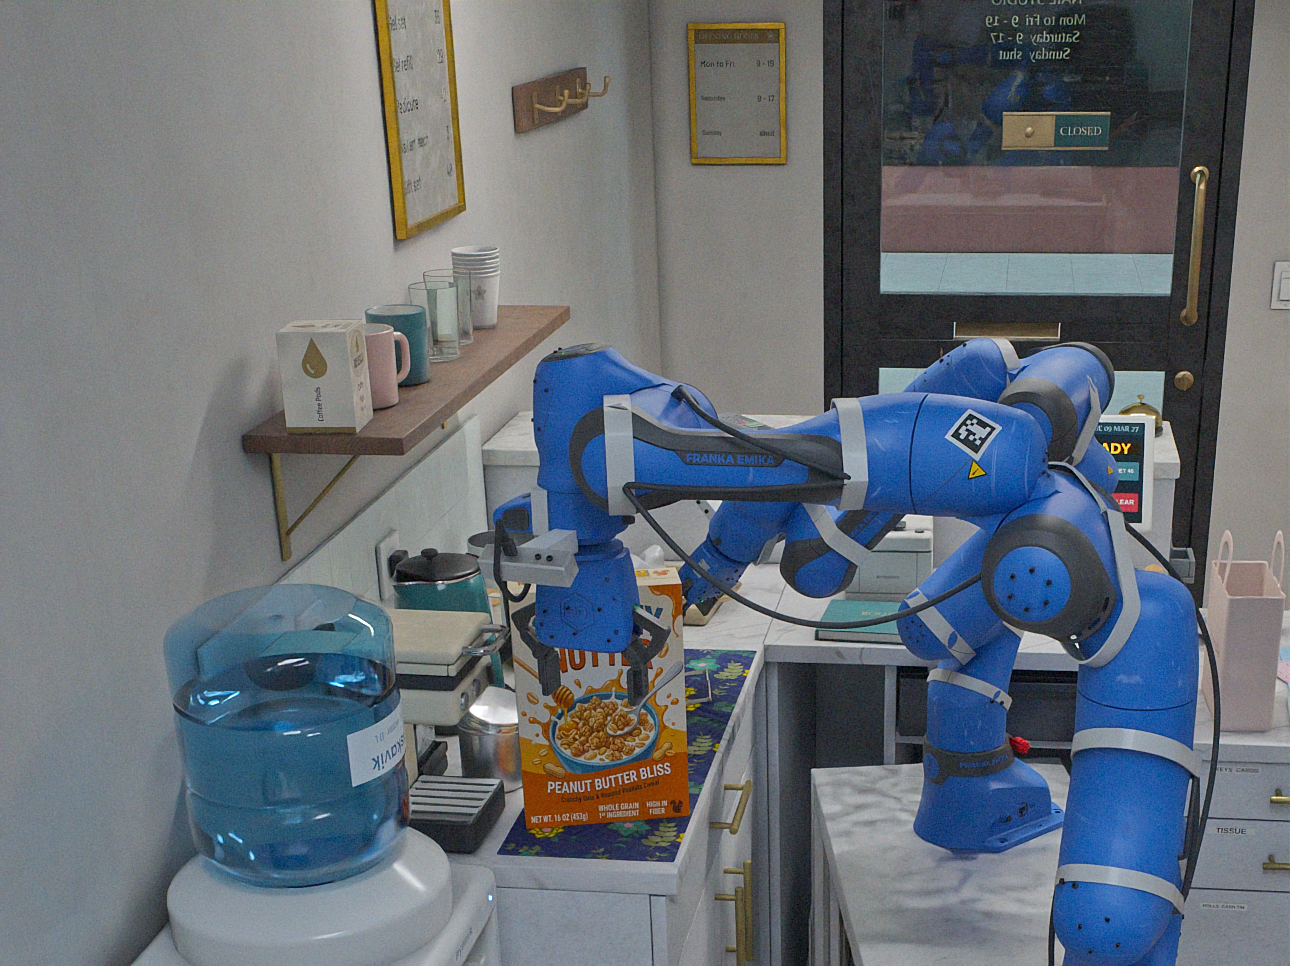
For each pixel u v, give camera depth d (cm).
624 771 231.1
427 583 254.4
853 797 280.9
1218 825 298.1
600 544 188.0
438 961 197.8
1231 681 291.7
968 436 165.9
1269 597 285.7
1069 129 461.9
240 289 225.2
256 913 192.3
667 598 222.8
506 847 227.9
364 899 194.7
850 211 474.6
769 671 298.6
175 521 210.3
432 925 200.4
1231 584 304.0
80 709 190.4
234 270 223.3
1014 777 265.0
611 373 177.7
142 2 197.4
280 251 236.9
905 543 303.9
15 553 176.7
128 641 200.2
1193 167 460.3
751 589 317.7
